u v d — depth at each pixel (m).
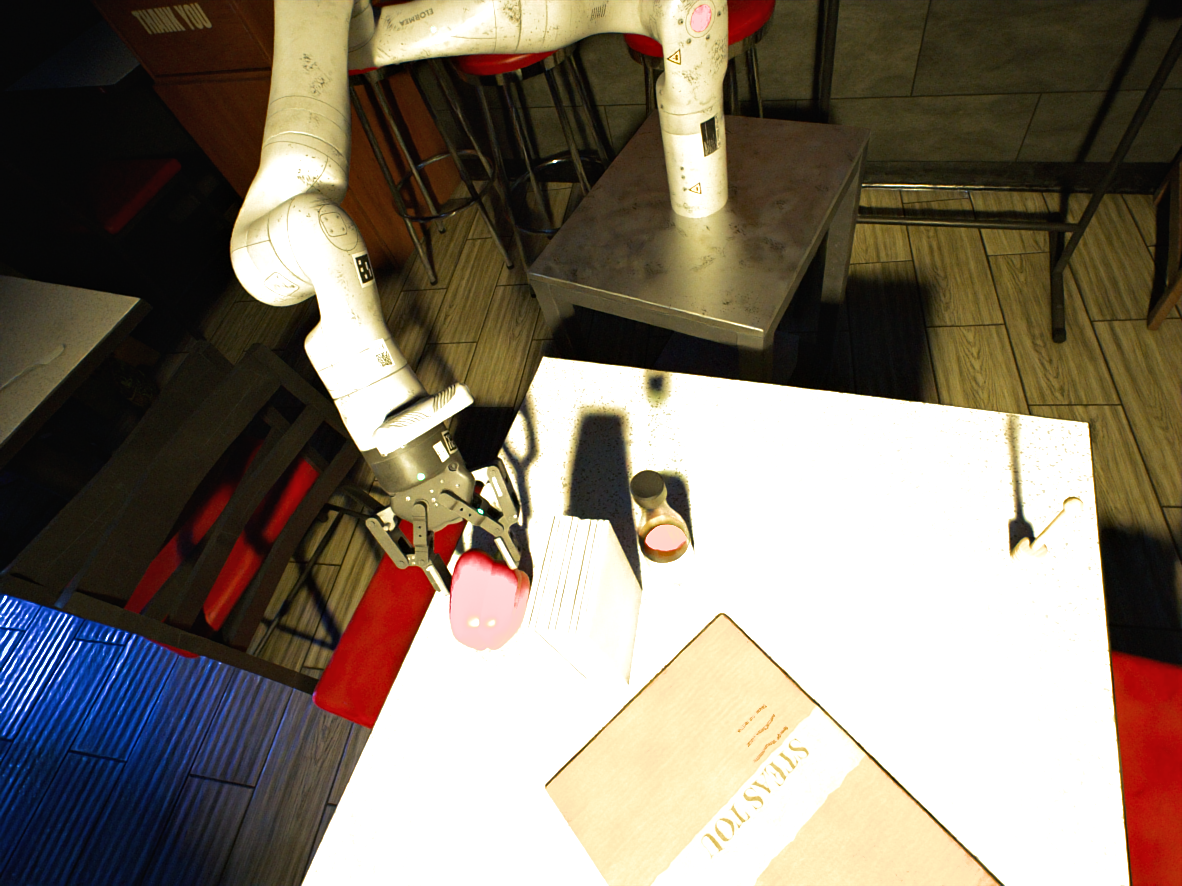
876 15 1.545
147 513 0.723
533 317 1.935
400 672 0.605
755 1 1.213
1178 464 1.264
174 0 1.577
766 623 0.555
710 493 0.638
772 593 0.568
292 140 0.497
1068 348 1.465
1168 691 0.680
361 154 1.972
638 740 0.521
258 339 2.187
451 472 0.547
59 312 1.134
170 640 0.736
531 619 0.434
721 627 0.558
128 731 1.454
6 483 2.043
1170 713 0.669
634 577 0.557
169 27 1.656
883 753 0.481
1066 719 0.468
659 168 1.063
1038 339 1.496
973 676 0.497
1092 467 0.568
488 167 2.065
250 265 0.475
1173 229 1.452
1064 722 0.467
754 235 0.918
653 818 0.488
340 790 1.274
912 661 0.512
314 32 0.539
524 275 2.058
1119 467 1.287
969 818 0.448
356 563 1.574
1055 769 0.453
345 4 0.563
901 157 1.821
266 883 1.208
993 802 0.450
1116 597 1.157
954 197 1.820
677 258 0.927
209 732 1.408
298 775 1.310
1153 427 1.317
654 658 0.559
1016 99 1.596
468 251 2.201
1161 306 1.398
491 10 0.652
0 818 1.405
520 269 2.080
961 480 0.587
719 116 0.852
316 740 1.343
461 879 0.497
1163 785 0.638
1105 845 0.424
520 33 0.678
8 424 0.976
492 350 1.894
